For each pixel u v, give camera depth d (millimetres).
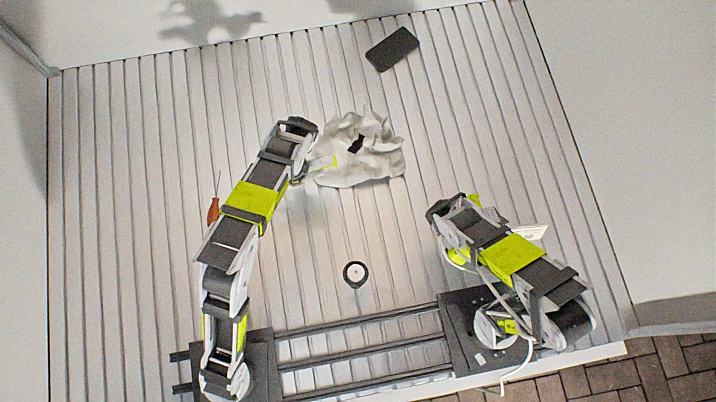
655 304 1021
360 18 1318
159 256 1126
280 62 1298
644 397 1844
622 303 1102
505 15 1336
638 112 965
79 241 1136
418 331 1081
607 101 1060
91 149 1205
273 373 1027
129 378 1045
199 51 1294
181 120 1231
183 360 1055
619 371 1872
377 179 1188
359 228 1150
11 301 972
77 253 1126
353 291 1106
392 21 1326
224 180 1184
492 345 956
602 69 1056
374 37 1310
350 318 1068
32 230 1087
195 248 1132
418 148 1213
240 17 1222
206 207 1163
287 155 837
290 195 1173
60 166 1191
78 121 1236
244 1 1171
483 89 1265
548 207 1177
